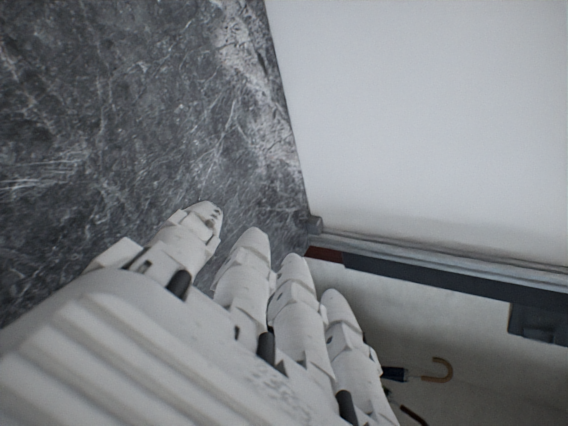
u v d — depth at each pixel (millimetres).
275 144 437
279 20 388
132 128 269
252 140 397
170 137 300
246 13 362
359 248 518
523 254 431
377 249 498
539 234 407
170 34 287
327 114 431
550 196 377
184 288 68
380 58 368
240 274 101
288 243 495
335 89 408
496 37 316
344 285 1753
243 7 357
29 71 207
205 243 104
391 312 1724
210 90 333
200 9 310
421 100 375
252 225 417
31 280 222
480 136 371
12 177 207
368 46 366
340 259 1000
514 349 1526
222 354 52
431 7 323
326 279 1785
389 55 362
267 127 418
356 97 403
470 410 1704
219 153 354
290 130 463
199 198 338
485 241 442
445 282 868
